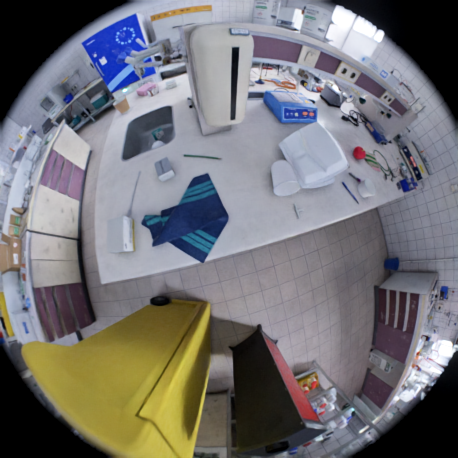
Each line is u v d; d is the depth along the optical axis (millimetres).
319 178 407
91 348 306
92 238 1344
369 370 958
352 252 1359
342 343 1170
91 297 1223
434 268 491
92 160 1540
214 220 444
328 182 472
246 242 462
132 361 347
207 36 97
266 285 1304
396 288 898
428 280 510
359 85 248
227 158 510
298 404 320
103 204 479
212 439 362
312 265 1336
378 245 1376
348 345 1158
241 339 1213
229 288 1297
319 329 1220
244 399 493
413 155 458
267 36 140
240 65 176
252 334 1181
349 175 517
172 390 267
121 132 548
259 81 612
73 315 830
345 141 558
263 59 233
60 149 827
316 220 477
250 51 142
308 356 1161
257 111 564
